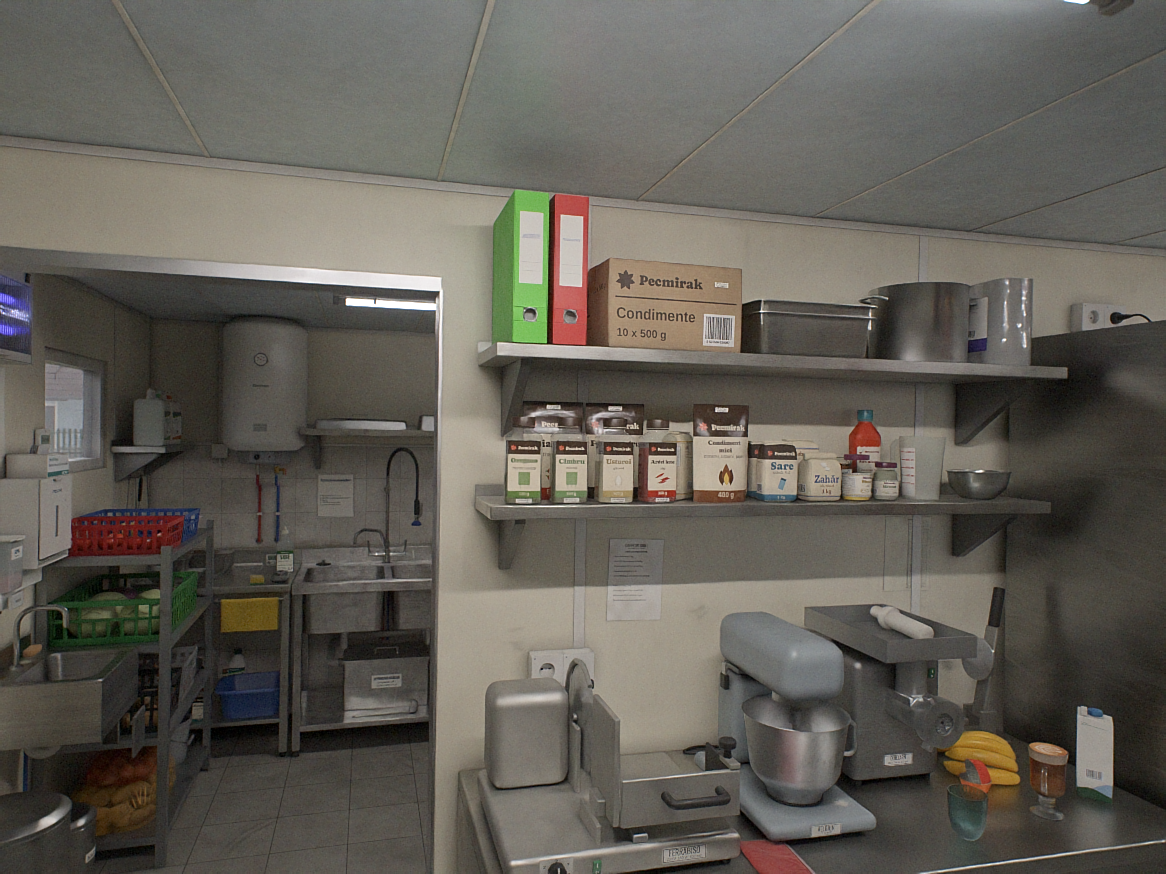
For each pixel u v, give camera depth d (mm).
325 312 4073
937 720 1762
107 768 3223
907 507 1970
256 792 3706
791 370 1906
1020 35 1177
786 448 1927
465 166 1791
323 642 4724
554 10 1122
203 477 4538
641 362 1754
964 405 2262
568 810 1612
